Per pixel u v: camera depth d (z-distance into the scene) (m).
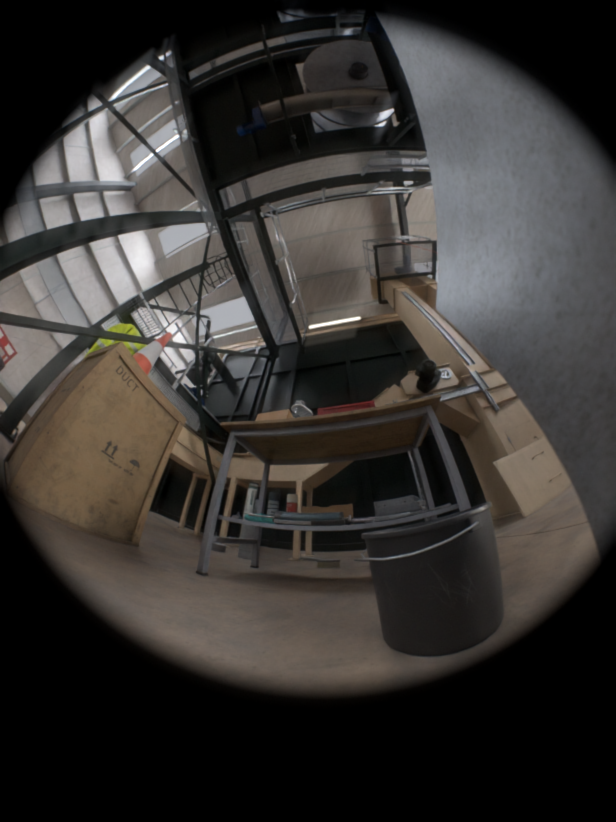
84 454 0.317
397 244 4.298
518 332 0.123
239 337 8.033
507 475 0.898
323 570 0.696
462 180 0.123
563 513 0.257
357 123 1.704
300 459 1.210
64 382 0.429
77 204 1.748
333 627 0.154
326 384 3.746
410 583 0.152
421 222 5.359
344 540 1.574
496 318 0.151
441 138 0.111
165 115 2.042
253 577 0.471
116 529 0.298
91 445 0.361
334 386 3.658
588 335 0.052
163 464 0.697
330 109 1.336
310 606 0.262
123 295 4.409
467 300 0.197
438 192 0.173
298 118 1.664
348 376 3.696
